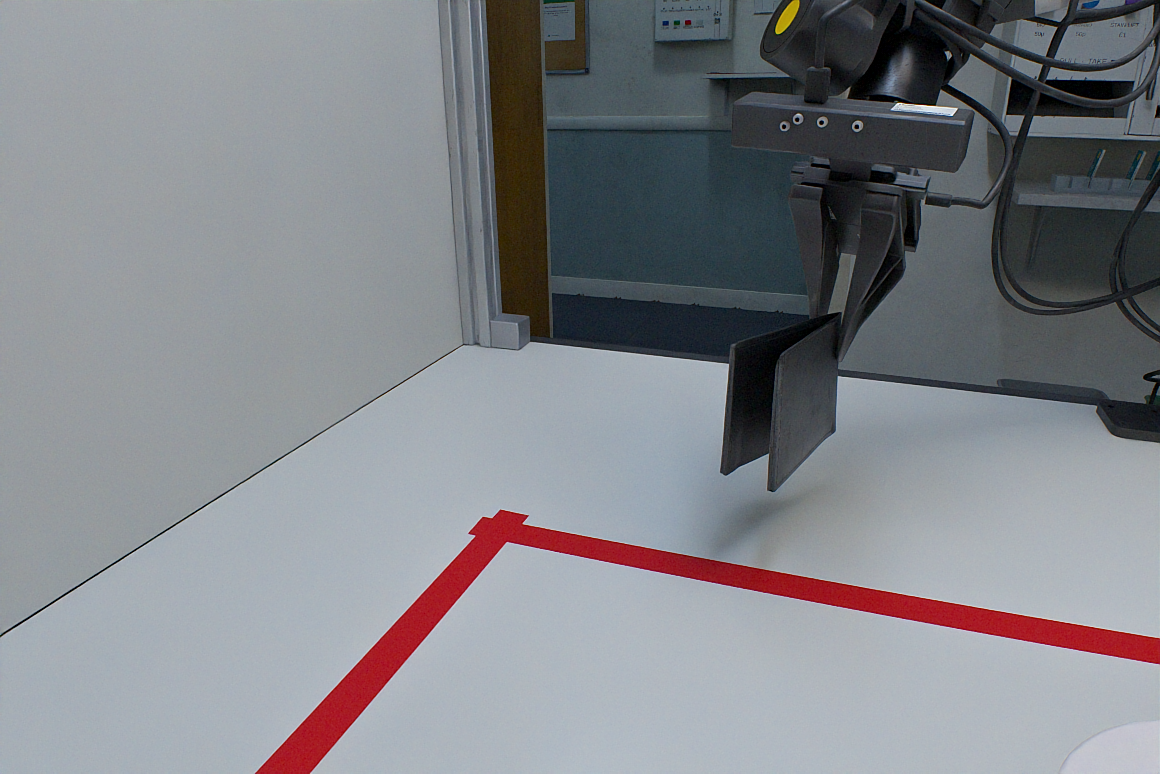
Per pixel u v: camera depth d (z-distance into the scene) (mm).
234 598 463
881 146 372
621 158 3826
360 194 706
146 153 485
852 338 494
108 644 422
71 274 446
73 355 454
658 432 686
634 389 787
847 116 374
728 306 3895
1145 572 470
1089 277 1850
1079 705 368
